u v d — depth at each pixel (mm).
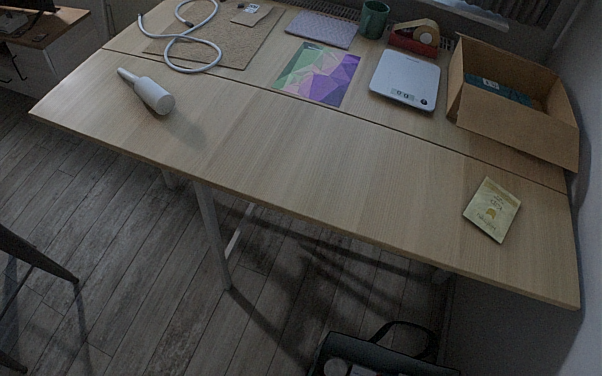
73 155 1546
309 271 1334
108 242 1309
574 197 706
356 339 925
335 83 839
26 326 1058
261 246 1377
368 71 887
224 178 643
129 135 684
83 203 1399
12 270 1172
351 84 845
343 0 1166
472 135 785
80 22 1434
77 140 1604
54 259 1231
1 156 1496
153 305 1187
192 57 853
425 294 1315
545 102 888
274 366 1112
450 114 807
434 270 1380
